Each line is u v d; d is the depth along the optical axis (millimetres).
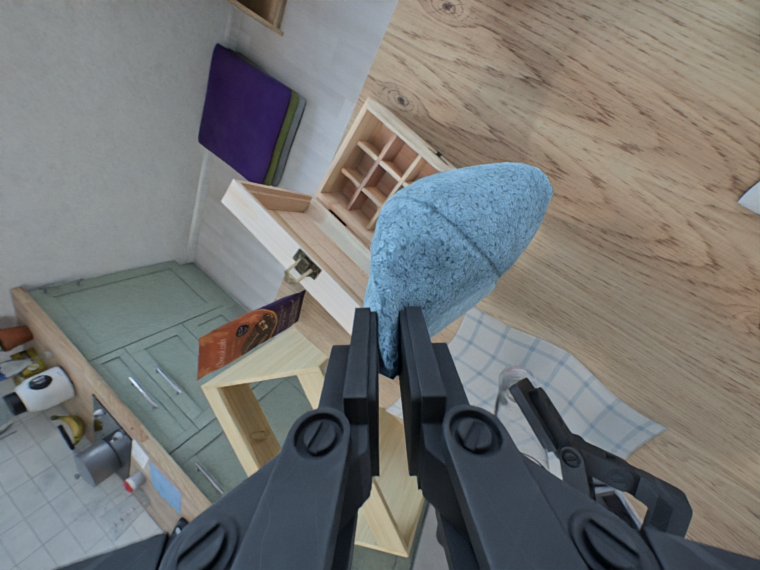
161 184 1597
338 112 1308
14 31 907
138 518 1385
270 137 1315
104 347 1361
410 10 312
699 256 268
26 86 996
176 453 1188
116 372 1313
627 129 264
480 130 316
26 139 1076
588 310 321
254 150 1359
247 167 1405
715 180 249
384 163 334
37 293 1400
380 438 1223
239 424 1037
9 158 1071
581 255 309
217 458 1249
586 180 288
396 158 362
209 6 1266
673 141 254
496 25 284
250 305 2007
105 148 1288
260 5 1252
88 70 1092
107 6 1029
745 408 286
